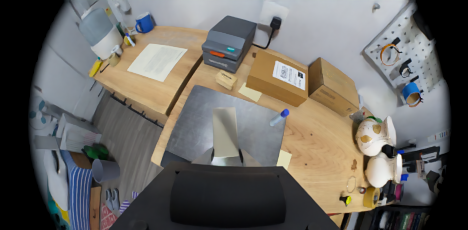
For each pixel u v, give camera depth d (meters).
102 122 0.942
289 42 0.396
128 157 0.911
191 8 0.351
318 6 0.218
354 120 0.404
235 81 0.332
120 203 0.728
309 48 0.379
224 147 0.168
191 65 0.374
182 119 0.281
